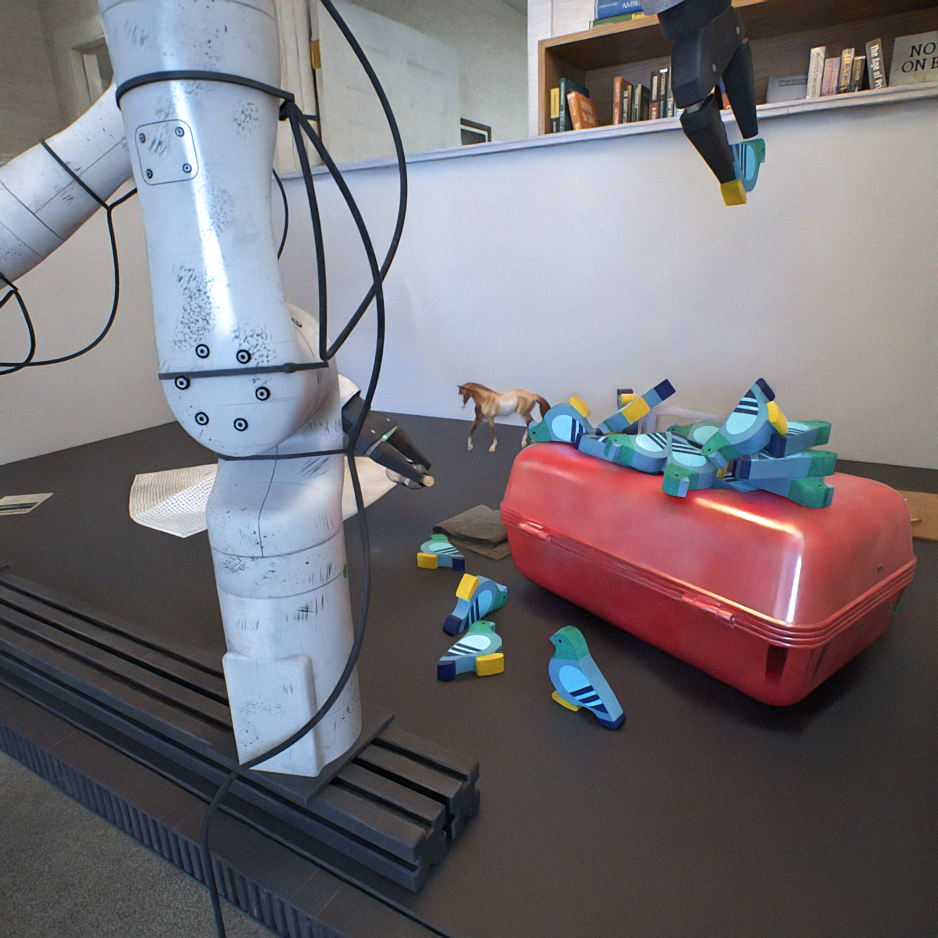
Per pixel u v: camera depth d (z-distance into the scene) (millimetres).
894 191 1127
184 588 861
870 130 1121
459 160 1518
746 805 494
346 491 1195
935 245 1118
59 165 727
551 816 490
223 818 503
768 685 560
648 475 661
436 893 434
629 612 672
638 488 650
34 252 750
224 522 427
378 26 2542
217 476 469
